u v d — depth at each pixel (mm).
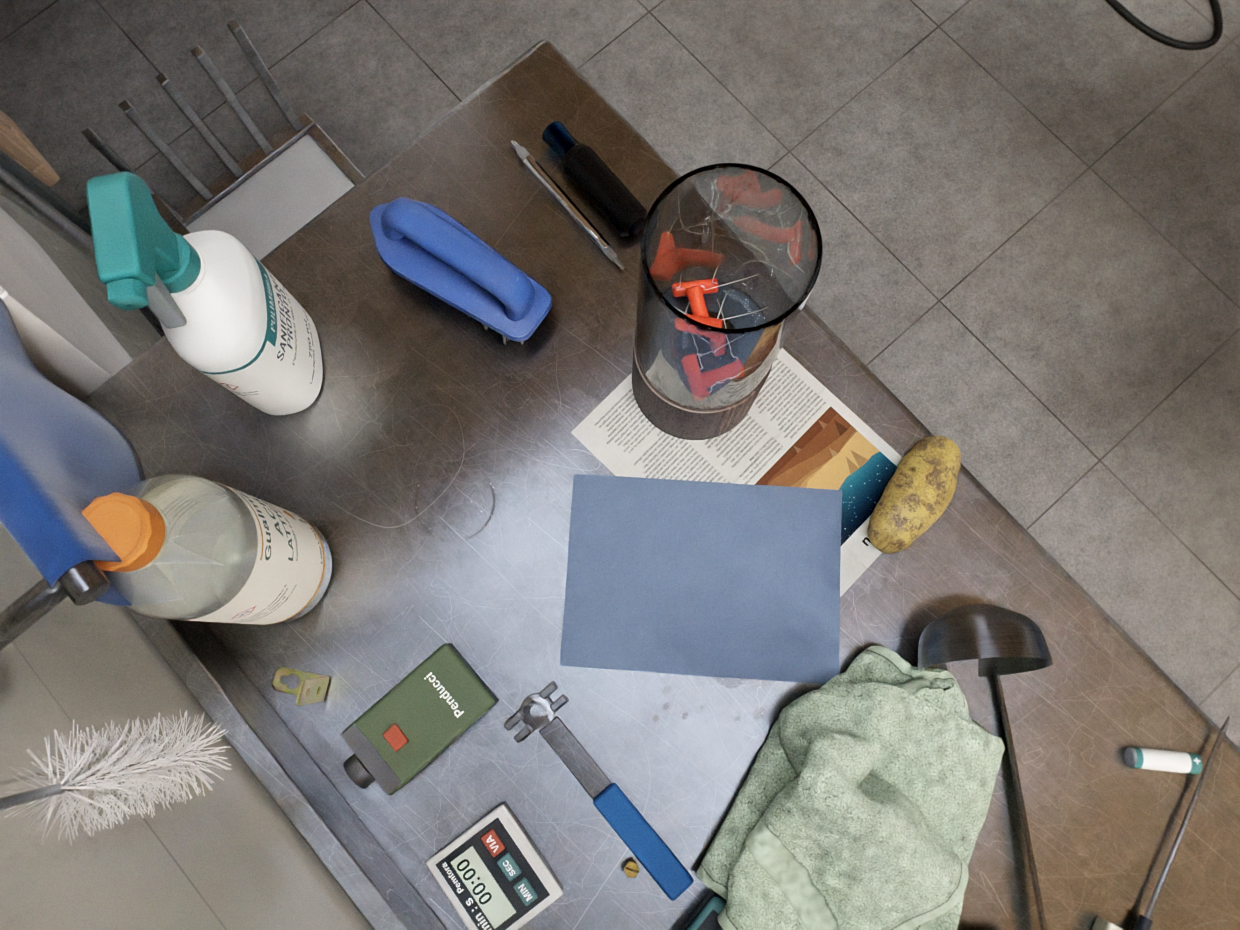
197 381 737
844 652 693
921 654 652
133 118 1396
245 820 577
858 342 1677
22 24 1812
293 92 1780
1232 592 1588
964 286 1695
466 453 724
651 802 674
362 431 728
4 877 372
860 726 634
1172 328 1676
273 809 621
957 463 693
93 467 534
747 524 710
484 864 648
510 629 698
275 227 1655
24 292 689
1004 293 1692
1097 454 1634
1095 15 1796
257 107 1774
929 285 1696
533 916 643
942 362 1668
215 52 1797
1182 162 1737
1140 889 661
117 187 488
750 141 1752
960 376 1663
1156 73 1771
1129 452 1635
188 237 593
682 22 1800
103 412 733
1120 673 689
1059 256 1704
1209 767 666
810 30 1795
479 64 1787
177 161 1527
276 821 612
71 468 509
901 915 628
